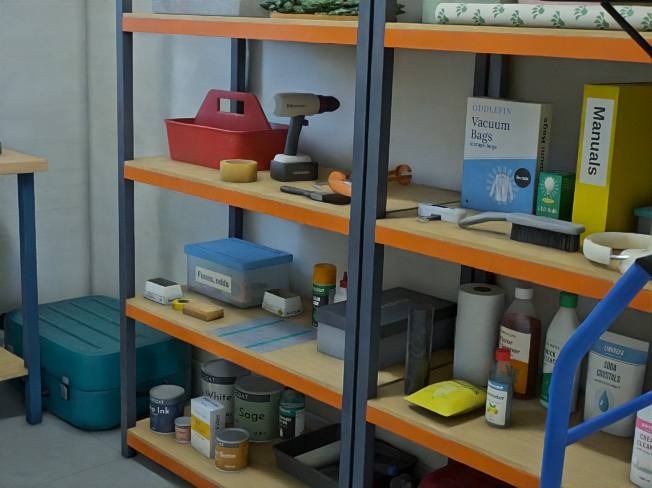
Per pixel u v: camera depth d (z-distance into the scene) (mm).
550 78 2282
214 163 2712
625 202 1911
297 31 2207
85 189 3892
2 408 3368
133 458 3026
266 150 2705
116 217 3777
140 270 3700
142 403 3278
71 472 2919
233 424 3063
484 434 2038
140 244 3676
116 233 3792
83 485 2842
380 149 2074
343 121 2801
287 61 2942
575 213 1918
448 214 2109
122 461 3003
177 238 3491
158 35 3414
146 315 2830
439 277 2612
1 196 3649
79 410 3190
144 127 3553
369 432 2226
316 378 2321
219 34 2414
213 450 2820
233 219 3148
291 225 3027
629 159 1890
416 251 2030
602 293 1721
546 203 2096
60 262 3875
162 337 3329
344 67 2770
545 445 1094
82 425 3199
